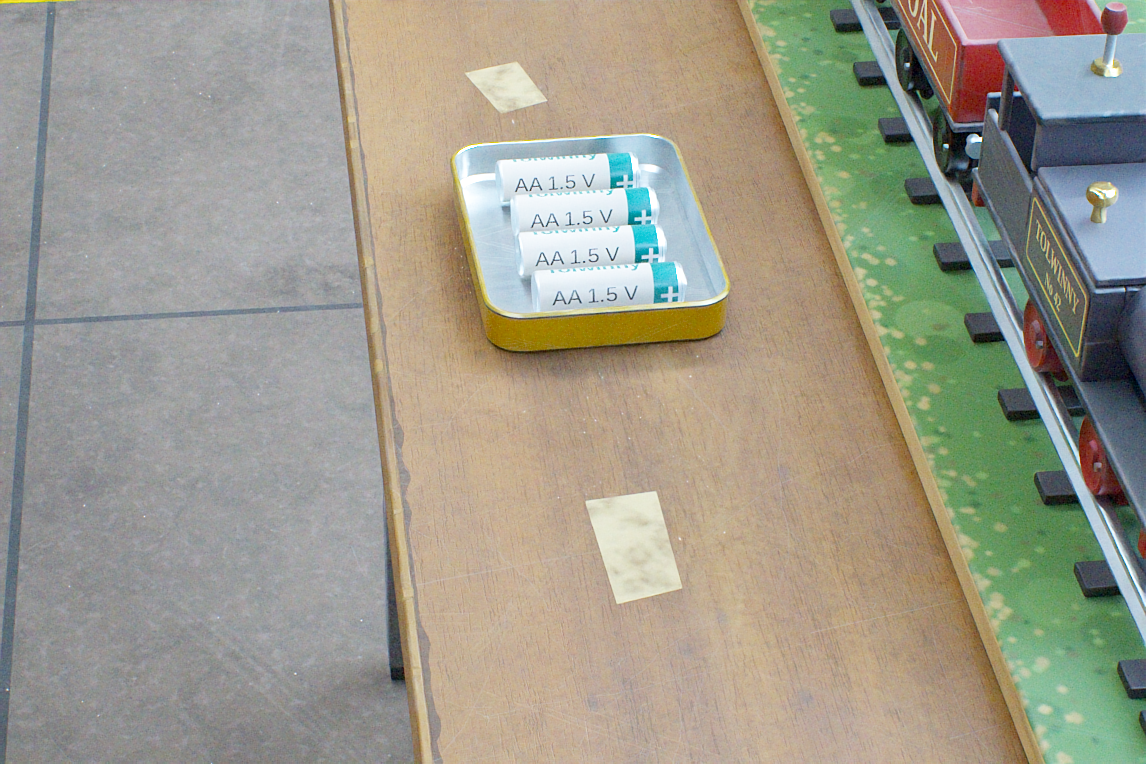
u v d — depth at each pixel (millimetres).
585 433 833
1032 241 800
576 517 799
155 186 2338
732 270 912
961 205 905
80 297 2192
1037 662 730
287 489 1987
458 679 738
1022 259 814
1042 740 705
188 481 1992
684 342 876
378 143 977
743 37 1050
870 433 836
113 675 1814
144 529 1944
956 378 840
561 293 872
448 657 746
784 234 932
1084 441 779
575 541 789
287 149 2394
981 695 737
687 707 731
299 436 2041
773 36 1025
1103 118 784
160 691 1802
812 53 1014
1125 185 785
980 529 777
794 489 812
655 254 897
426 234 927
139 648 1837
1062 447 802
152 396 2080
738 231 933
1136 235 763
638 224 918
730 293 900
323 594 1888
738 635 756
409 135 983
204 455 2019
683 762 713
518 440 830
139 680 1810
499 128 988
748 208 945
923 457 809
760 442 831
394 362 863
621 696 734
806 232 933
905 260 896
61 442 2029
